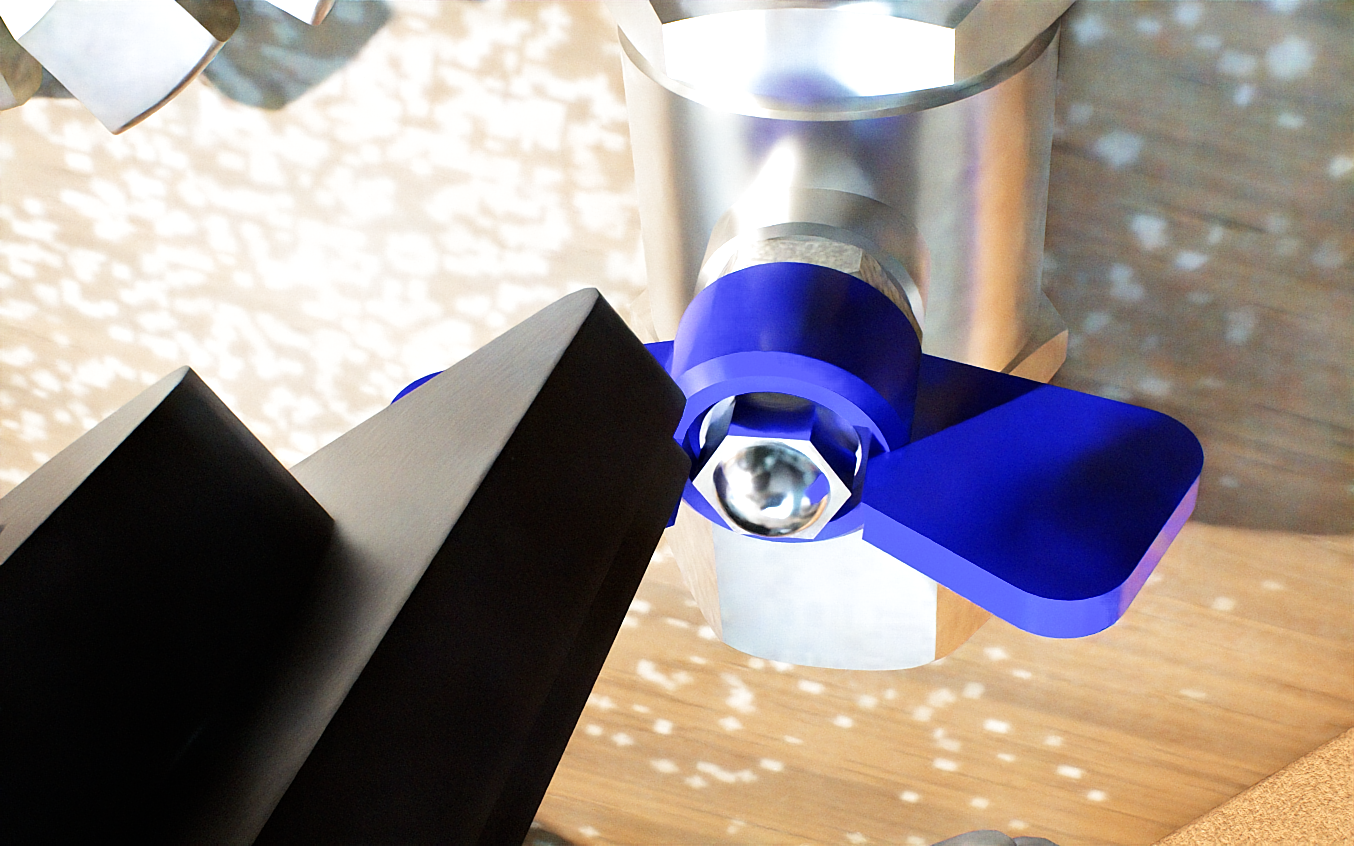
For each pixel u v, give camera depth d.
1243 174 0.133
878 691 0.186
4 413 0.181
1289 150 0.131
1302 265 0.138
